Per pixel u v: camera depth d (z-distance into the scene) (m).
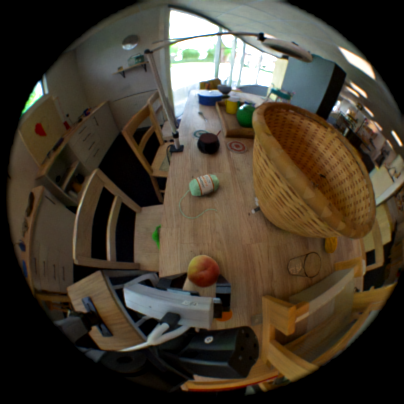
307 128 0.298
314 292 0.185
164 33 0.533
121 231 1.021
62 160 0.834
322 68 0.695
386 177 0.413
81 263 0.201
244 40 1.957
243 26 0.843
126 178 1.349
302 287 0.266
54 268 0.321
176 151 0.525
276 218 0.257
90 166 1.160
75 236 0.219
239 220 0.387
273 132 0.325
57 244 0.488
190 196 0.422
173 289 0.162
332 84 0.752
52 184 0.550
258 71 4.216
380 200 0.536
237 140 0.601
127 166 1.450
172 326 0.054
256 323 0.213
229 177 0.472
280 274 0.298
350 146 0.200
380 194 0.542
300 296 0.201
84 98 0.911
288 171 0.137
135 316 0.605
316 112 1.307
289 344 0.109
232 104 0.689
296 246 0.343
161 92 0.298
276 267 0.310
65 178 0.801
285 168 0.138
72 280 0.515
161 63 0.965
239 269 0.310
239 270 0.308
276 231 0.371
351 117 2.029
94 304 0.195
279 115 0.281
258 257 0.328
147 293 0.085
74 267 0.661
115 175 1.366
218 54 1.686
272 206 0.228
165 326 0.051
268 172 0.197
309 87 1.207
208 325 0.065
